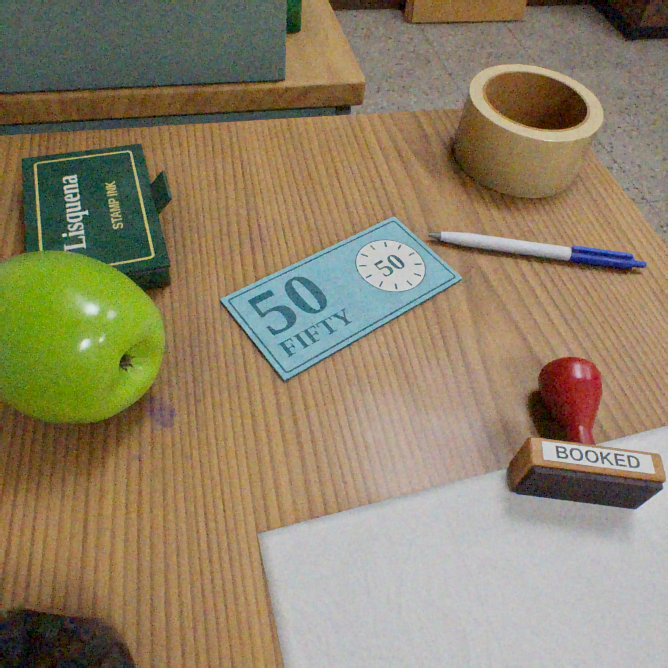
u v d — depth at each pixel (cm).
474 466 28.8
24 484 26.3
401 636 23.9
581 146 39.4
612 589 25.7
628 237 40.3
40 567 24.3
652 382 32.9
